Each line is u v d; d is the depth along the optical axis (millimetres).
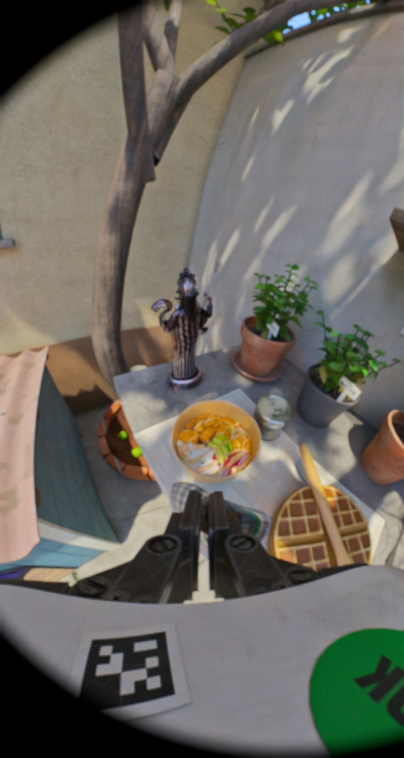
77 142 267
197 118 467
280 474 323
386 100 238
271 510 264
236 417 354
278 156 464
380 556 238
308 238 506
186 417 299
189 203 736
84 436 781
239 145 531
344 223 431
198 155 596
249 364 496
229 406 345
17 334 437
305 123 373
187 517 54
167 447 281
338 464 385
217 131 559
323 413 413
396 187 326
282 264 587
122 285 373
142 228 658
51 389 527
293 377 596
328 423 448
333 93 289
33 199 275
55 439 419
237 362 545
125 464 752
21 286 384
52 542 220
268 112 415
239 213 635
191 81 159
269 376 547
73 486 402
